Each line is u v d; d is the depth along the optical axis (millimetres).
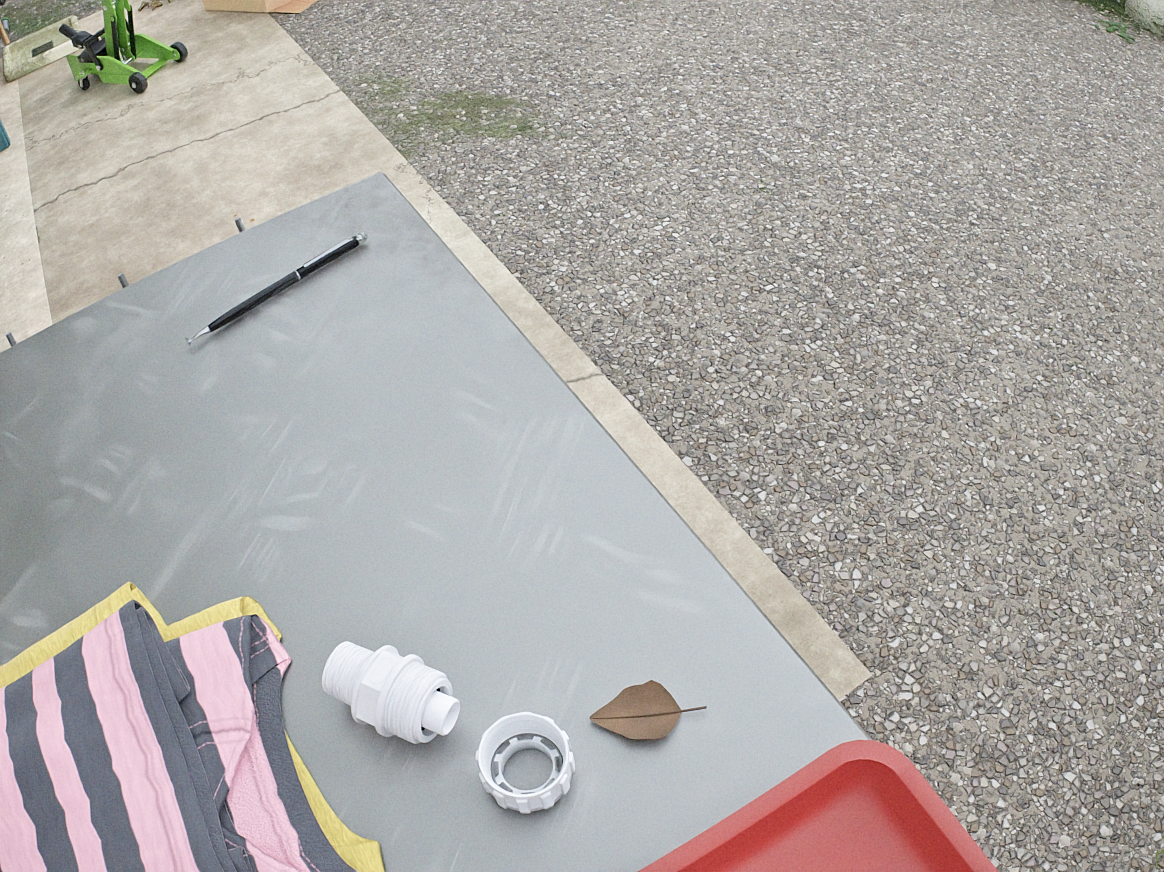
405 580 451
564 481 486
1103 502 1510
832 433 1642
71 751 360
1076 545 1457
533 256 1993
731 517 1537
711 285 1904
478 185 2178
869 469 1586
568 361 1784
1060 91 2452
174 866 327
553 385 530
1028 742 1243
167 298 602
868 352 1763
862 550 1482
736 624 428
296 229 641
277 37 2848
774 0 2829
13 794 345
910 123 2310
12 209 2317
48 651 409
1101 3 2939
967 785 1212
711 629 427
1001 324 1807
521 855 362
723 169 2179
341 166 2275
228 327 577
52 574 458
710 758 386
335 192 668
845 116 2332
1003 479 1556
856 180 2139
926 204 2073
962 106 2374
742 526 1525
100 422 530
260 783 375
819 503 1546
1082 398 1666
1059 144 2255
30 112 2727
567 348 1807
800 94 2410
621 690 409
